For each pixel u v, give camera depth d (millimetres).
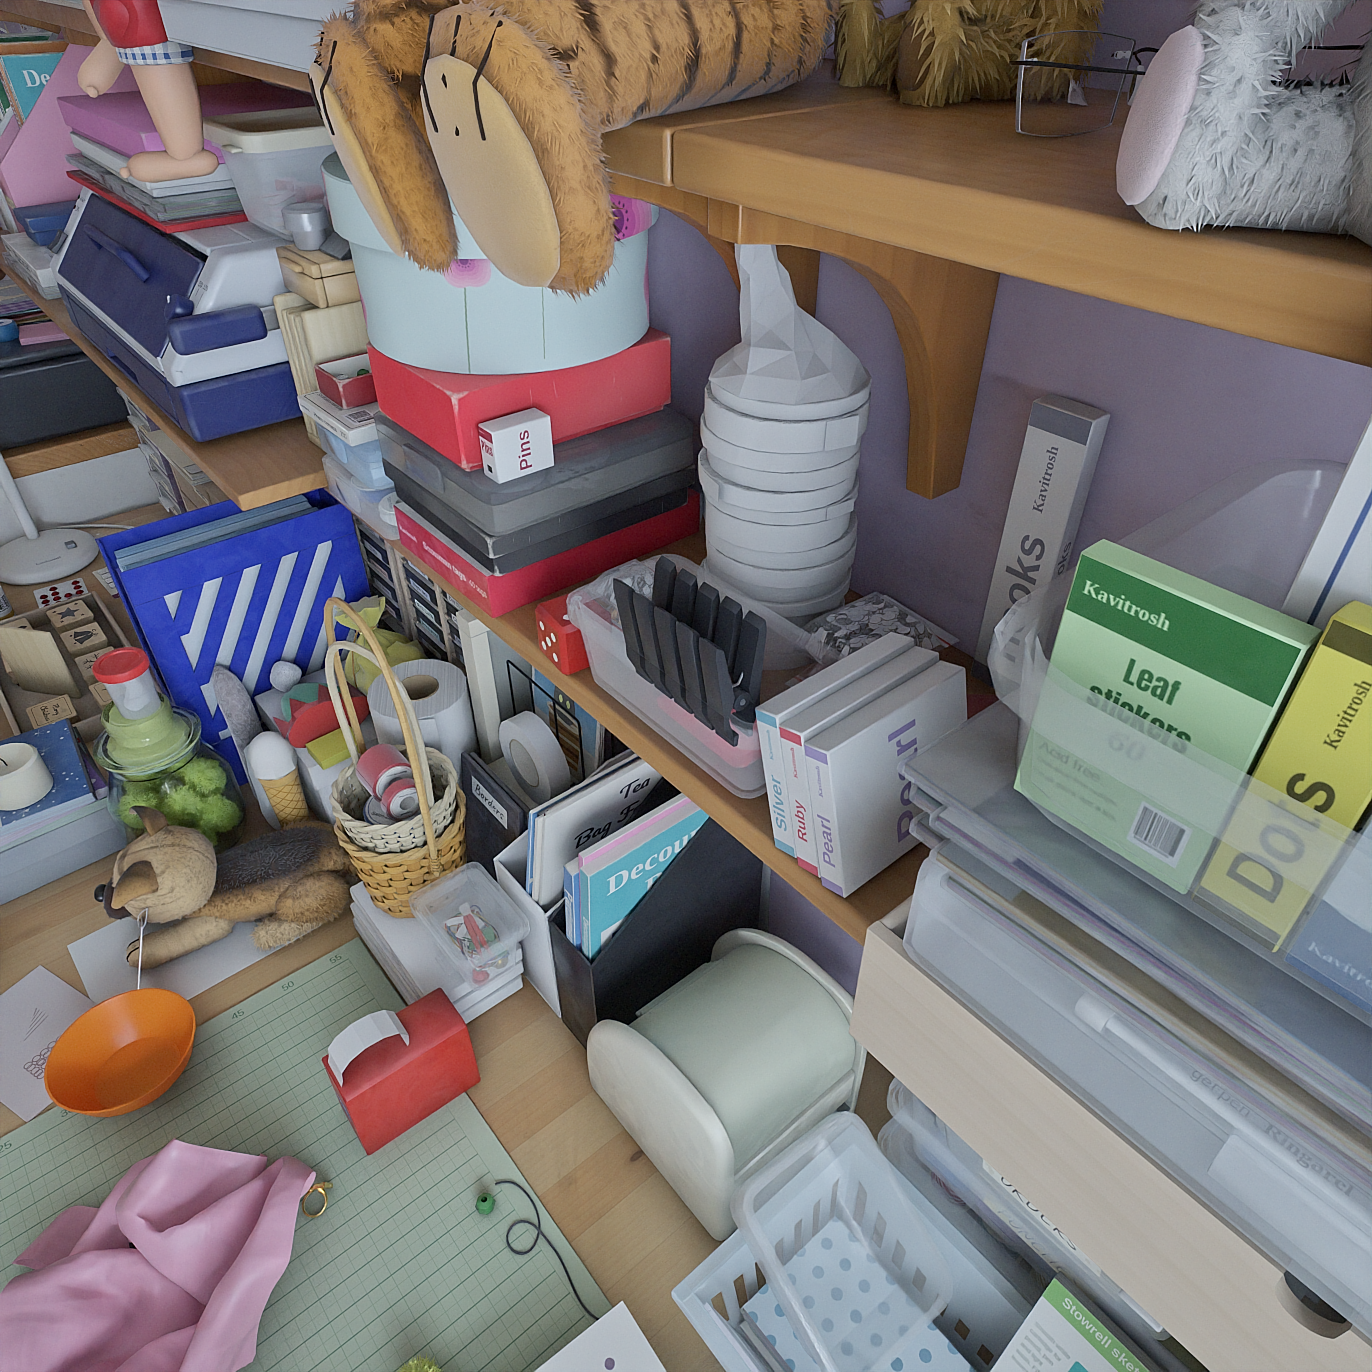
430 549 705
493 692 980
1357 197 217
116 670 949
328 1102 868
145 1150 835
